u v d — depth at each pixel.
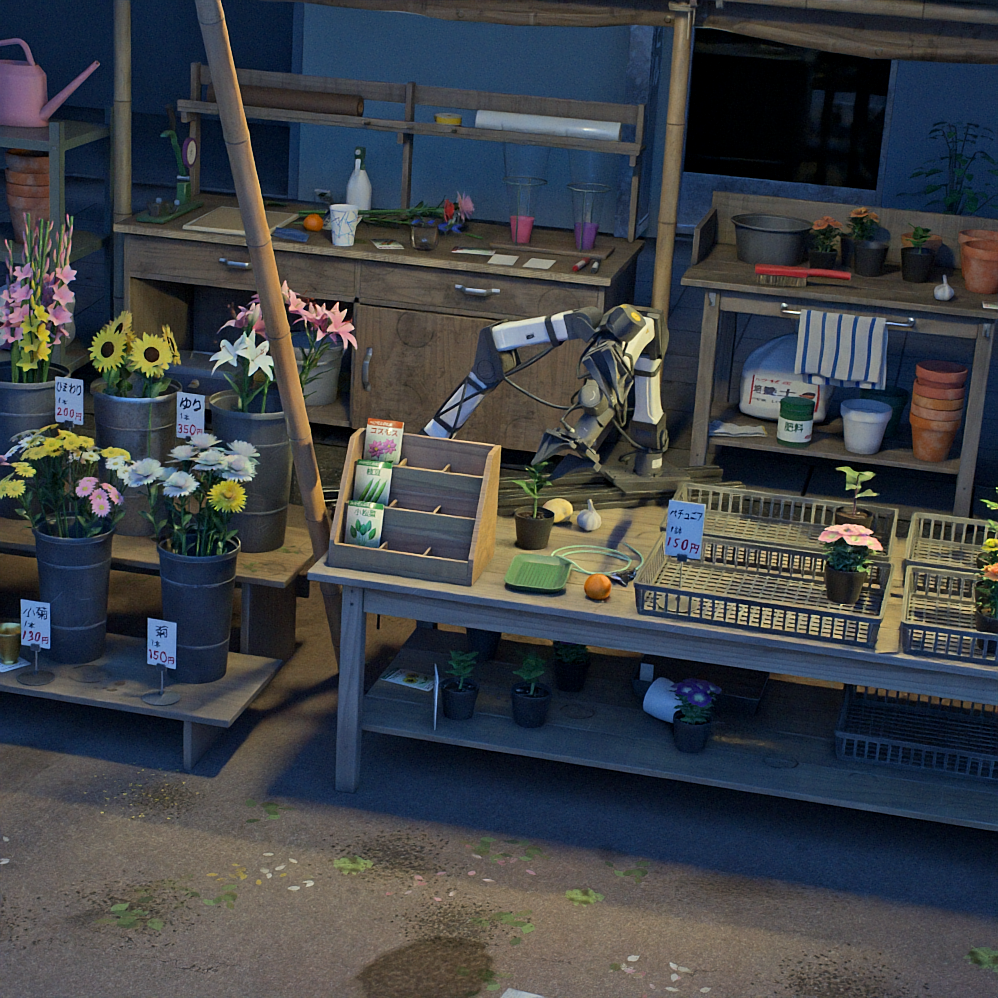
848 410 6.149
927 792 4.477
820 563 4.710
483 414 6.317
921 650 4.222
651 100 8.809
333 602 4.997
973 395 5.974
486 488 4.465
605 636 4.395
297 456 4.598
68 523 4.924
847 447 6.208
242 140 3.927
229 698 4.748
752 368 6.425
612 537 4.794
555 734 4.644
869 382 5.992
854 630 4.335
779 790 4.447
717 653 4.346
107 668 4.867
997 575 4.212
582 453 4.619
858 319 5.925
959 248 6.386
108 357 4.951
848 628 4.344
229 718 4.648
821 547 4.601
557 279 6.121
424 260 6.201
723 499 5.078
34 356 5.052
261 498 5.023
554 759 4.552
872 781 4.512
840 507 4.853
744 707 4.788
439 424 4.784
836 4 5.879
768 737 4.695
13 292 5.136
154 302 6.707
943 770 4.556
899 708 4.881
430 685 4.851
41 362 5.195
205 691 4.777
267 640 5.133
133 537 5.129
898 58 6.072
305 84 6.733
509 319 6.229
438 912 4.174
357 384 6.386
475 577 4.470
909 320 5.959
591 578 4.406
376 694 4.793
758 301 6.052
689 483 4.981
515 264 6.186
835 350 5.971
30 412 5.094
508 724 4.679
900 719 4.825
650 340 4.809
